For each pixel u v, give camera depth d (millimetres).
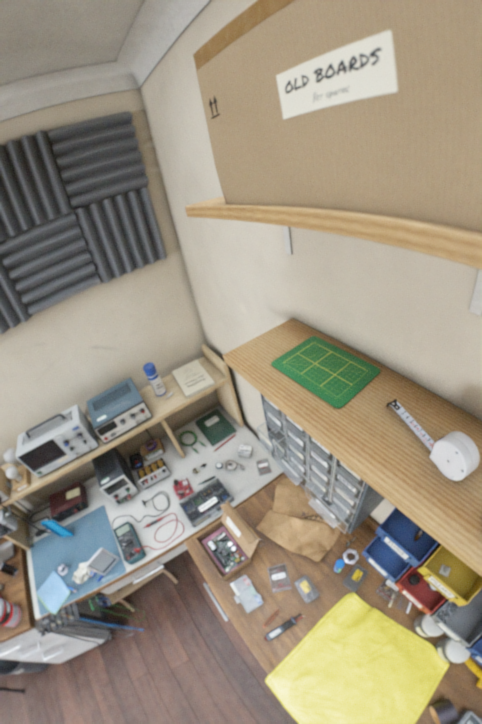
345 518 674
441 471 320
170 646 1123
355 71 134
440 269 337
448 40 85
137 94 768
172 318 1280
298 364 554
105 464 1201
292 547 818
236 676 976
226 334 1158
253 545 753
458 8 70
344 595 664
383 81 126
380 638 537
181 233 1067
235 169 293
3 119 569
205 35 419
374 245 413
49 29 353
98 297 1042
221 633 1174
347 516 612
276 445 825
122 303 1112
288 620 629
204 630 1193
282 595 699
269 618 643
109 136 772
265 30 158
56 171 737
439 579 349
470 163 118
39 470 914
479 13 66
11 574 865
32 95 575
